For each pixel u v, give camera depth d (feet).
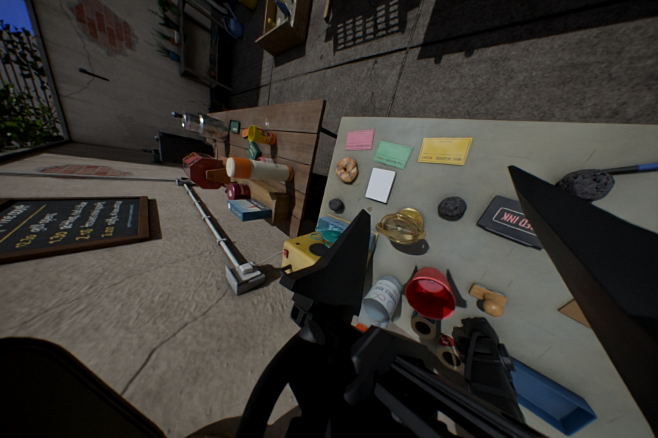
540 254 0.920
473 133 1.067
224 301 1.545
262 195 2.516
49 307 1.107
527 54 2.193
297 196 2.432
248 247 2.501
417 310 1.166
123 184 3.571
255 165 1.922
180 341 1.143
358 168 1.700
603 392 0.804
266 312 1.550
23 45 7.750
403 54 3.261
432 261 1.328
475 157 1.075
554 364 0.917
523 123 0.910
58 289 1.234
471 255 1.148
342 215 1.911
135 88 7.114
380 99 3.697
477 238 1.116
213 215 3.226
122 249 1.808
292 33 4.768
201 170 3.323
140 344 1.062
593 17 1.808
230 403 0.916
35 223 1.774
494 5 2.336
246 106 8.264
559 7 1.957
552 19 2.008
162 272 1.665
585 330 0.831
